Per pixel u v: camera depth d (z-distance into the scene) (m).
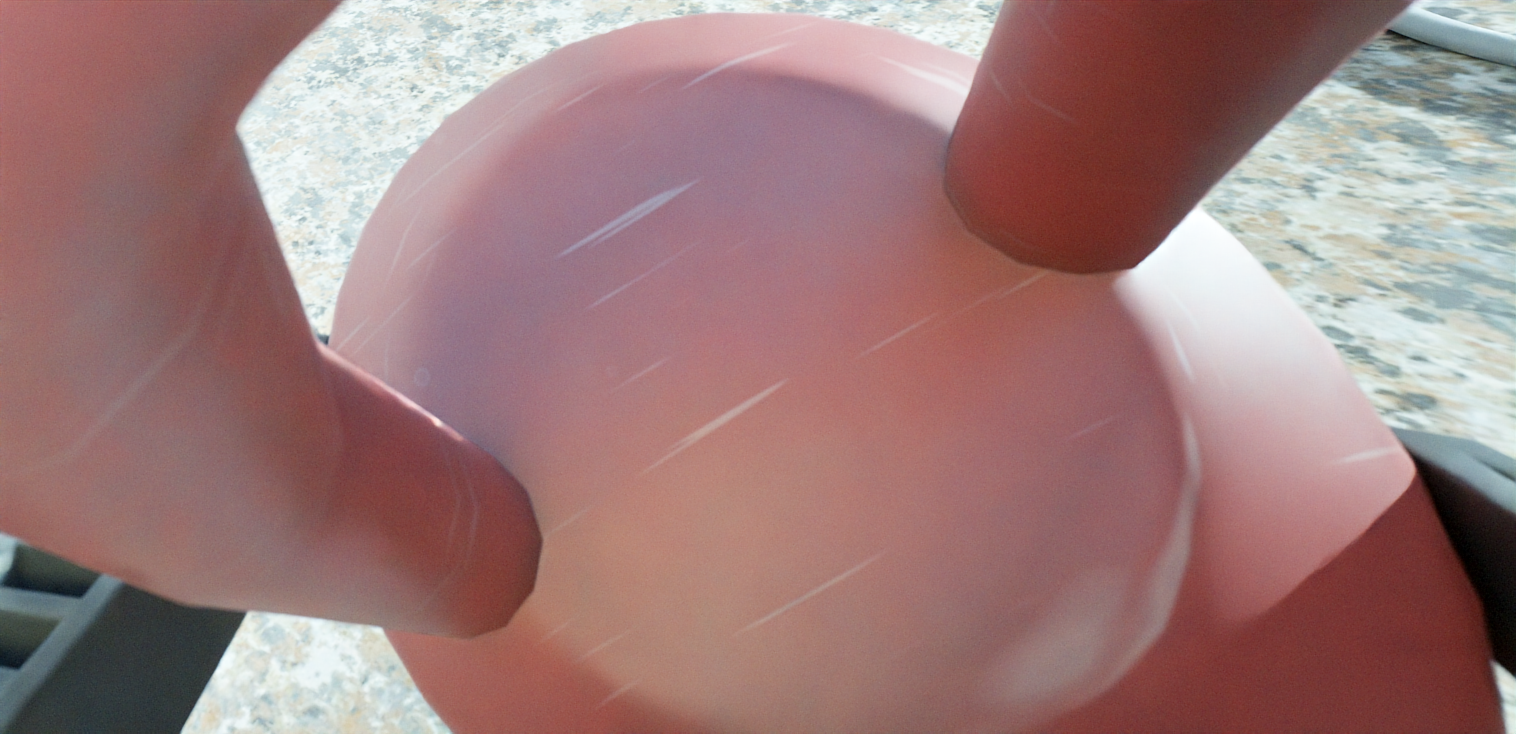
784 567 0.106
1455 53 0.363
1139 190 0.096
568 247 0.125
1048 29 0.089
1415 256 0.313
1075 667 0.098
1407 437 0.110
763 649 0.104
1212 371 0.105
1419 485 0.106
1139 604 0.098
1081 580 0.100
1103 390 0.105
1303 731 0.097
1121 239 0.103
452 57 0.486
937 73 0.126
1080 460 0.103
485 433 0.120
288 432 0.060
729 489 0.110
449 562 0.092
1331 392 0.108
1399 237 0.318
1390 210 0.324
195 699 0.104
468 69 0.475
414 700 0.275
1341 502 0.103
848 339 0.112
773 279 0.117
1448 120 0.345
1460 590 0.103
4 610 0.092
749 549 0.107
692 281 0.119
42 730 0.082
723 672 0.104
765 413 0.111
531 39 0.481
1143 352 0.105
